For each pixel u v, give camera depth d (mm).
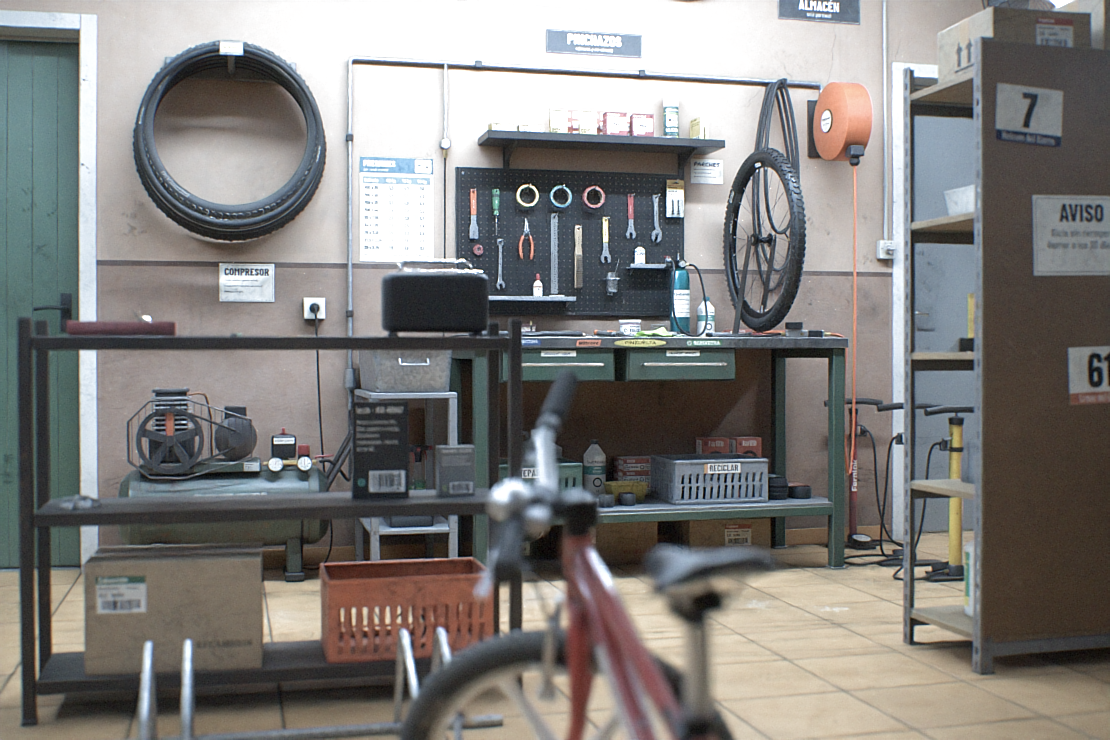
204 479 4597
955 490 3406
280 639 3725
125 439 4875
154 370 4899
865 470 5652
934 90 3496
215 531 4573
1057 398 3329
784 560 5150
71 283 4969
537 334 4708
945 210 5918
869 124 5230
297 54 5023
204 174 4939
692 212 5439
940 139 5908
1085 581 3356
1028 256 3303
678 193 5372
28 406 2827
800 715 2929
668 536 5416
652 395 5401
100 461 4852
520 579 3111
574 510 1621
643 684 1424
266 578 4748
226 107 4957
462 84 5188
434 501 3087
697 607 1224
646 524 5093
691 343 4763
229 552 3054
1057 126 3321
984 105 3268
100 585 2892
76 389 4977
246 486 4610
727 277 5377
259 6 4985
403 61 5099
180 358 4923
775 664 3417
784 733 2790
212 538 4590
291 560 4672
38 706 2998
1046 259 3315
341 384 5078
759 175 5426
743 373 5503
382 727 2785
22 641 2827
